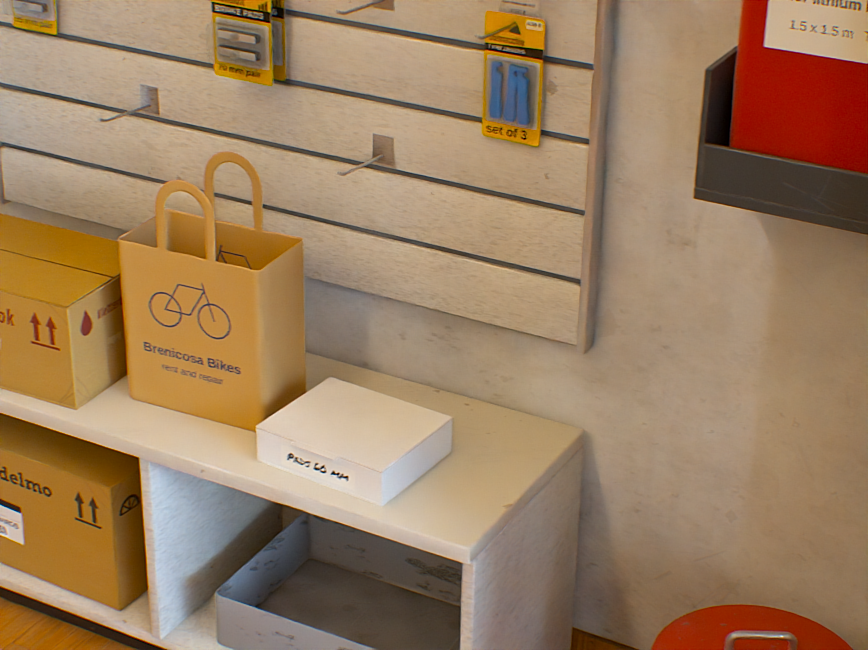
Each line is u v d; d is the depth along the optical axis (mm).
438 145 2344
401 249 2443
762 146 1998
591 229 2274
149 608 2611
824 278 2175
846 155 1951
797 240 2172
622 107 2219
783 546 2360
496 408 2479
